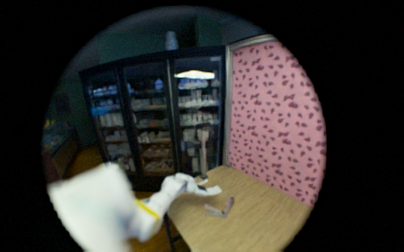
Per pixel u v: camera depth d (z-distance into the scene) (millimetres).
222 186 957
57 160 2393
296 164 707
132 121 1629
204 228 650
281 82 664
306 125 611
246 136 982
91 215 99
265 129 836
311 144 608
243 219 674
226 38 1887
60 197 96
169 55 1284
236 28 1671
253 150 959
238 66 869
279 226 593
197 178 1076
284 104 688
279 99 705
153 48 2344
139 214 390
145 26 1874
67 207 90
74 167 3129
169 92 1444
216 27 1852
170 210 783
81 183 177
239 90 924
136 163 1883
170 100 1488
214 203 809
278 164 812
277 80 680
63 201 93
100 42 1827
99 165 3167
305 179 671
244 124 970
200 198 861
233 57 878
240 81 894
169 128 1611
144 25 1833
